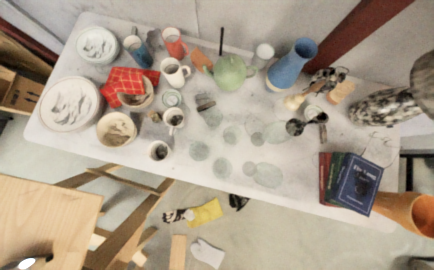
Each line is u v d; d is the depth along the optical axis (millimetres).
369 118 473
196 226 1144
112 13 579
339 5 370
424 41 402
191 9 480
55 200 445
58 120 486
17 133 1225
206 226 1157
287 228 1174
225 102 548
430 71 311
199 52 517
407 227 392
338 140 538
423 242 1191
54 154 1207
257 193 498
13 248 421
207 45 584
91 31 541
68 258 421
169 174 499
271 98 556
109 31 545
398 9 318
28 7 666
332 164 481
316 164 521
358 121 518
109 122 485
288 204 496
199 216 1143
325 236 1174
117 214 1150
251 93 557
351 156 450
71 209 442
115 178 906
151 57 547
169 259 1111
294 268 1129
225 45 587
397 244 1182
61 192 449
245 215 1179
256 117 542
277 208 1196
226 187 498
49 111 488
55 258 420
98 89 510
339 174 455
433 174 1285
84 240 430
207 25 524
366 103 474
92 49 542
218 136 526
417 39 402
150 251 1115
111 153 504
